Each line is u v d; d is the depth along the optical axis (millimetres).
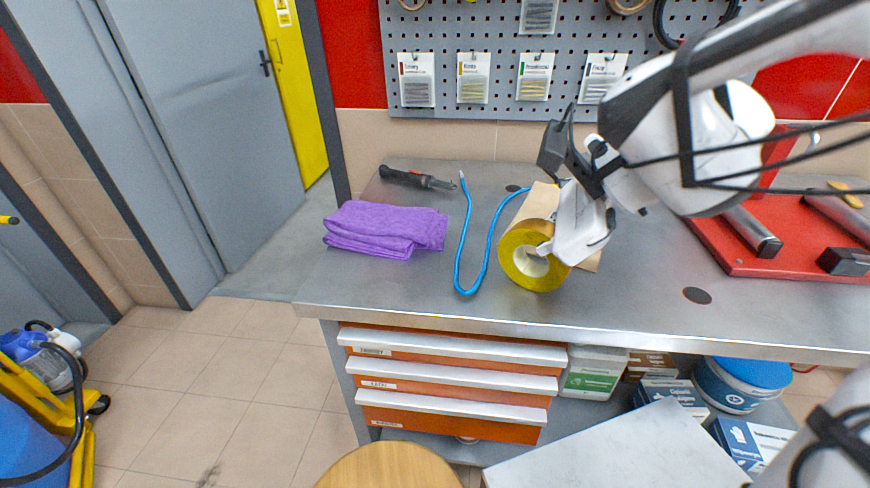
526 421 782
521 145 1115
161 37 1524
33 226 1433
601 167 489
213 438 1328
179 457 1274
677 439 580
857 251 645
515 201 937
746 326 583
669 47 863
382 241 751
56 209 1516
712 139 337
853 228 735
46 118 1283
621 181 472
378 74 1044
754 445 1019
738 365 1096
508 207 912
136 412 1414
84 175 1420
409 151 1176
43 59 1161
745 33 261
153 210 1601
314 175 2990
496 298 645
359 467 675
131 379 1536
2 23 1088
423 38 960
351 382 851
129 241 1617
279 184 2470
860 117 217
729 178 313
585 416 1165
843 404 265
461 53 954
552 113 1031
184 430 1353
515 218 861
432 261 736
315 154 2982
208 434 1340
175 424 1373
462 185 997
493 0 888
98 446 1307
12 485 915
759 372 1074
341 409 1415
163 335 1734
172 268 1723
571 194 591
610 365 1079
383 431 1135
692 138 326
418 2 912
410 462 681
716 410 1172
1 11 1066
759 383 1044
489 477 540
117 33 1360
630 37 896
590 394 1181
